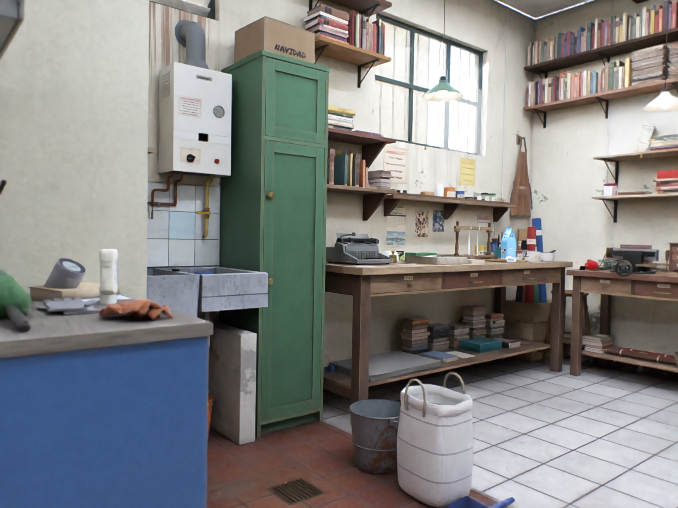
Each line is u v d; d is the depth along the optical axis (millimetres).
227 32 3217
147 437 1115
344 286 3219
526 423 3200
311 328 3110
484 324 4551
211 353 3033
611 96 4545
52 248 1675
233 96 3091
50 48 1653
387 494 2285
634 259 4036
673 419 3321
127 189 1810
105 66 1754
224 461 2586
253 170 2919
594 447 2848
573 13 4933
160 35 2968
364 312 3093
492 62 4833
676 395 3843
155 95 2962
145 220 1851
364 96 3905
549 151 5120
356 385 3105
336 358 3826
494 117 4879
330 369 3484
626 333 4582
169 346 1138
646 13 4262
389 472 2488
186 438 1168
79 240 1723
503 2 4879
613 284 4107
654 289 3884
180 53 3042
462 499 2166
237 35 3131
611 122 4673
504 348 4354
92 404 1046
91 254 1746
